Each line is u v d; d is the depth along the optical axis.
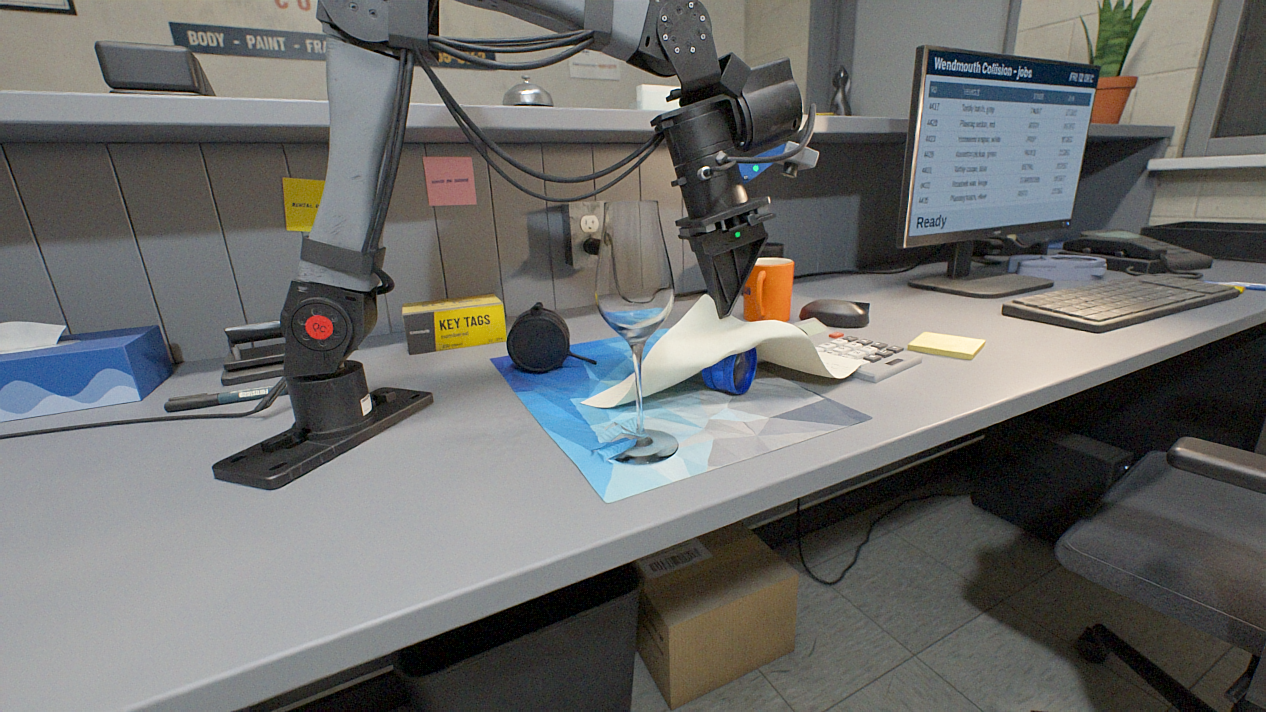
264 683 0.275
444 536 0.365
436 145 0.864
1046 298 0.861
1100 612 1.213
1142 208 1.620
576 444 0.484
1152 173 1.587
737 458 0.451
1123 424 1.362
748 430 0.500
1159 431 1.300
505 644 0.722
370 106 0.428
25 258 0.680
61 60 1.889
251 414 0.572
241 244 0.778
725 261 0.560
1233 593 0.651
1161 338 0.724
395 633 0.301
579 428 0.516
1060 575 1.328
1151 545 0.733
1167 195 1.596
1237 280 1.061
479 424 0.536
